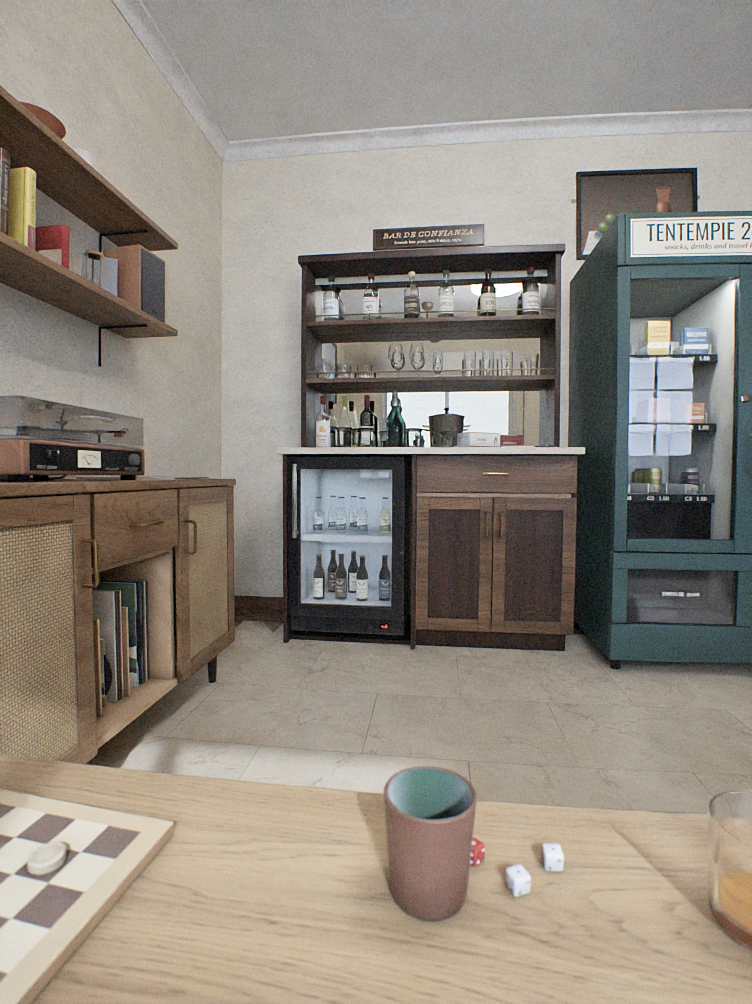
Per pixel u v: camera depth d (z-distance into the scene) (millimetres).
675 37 2042
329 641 2382
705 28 1988
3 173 1170
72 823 460
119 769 574
